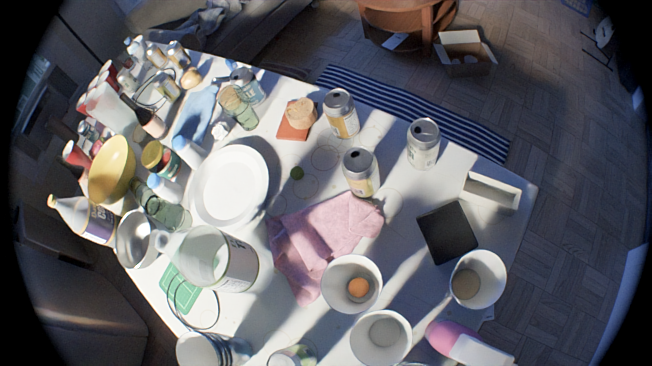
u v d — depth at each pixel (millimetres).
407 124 682
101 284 1365
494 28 1688
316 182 674
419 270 551
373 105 1610
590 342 818
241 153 723
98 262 1655
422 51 1662
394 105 1579
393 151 663
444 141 645
